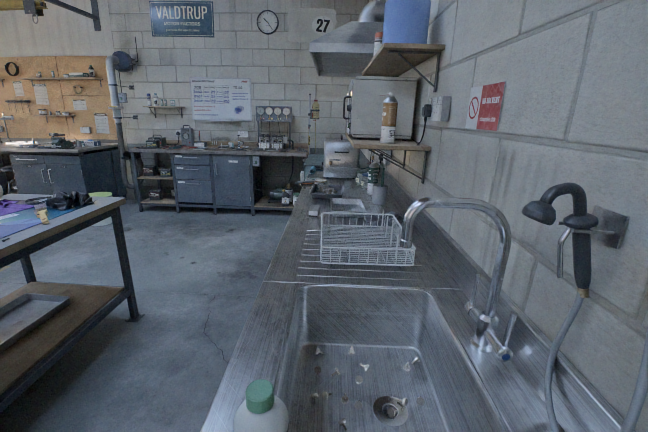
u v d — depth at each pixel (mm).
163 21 4225
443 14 1212
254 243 3455
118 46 4349
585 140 508
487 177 838
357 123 1540
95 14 4225
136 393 1566
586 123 507
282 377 605
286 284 927
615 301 442
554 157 581
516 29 714
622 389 421
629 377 412
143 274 2730
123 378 1652
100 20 4253
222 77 4408
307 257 1106
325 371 879
